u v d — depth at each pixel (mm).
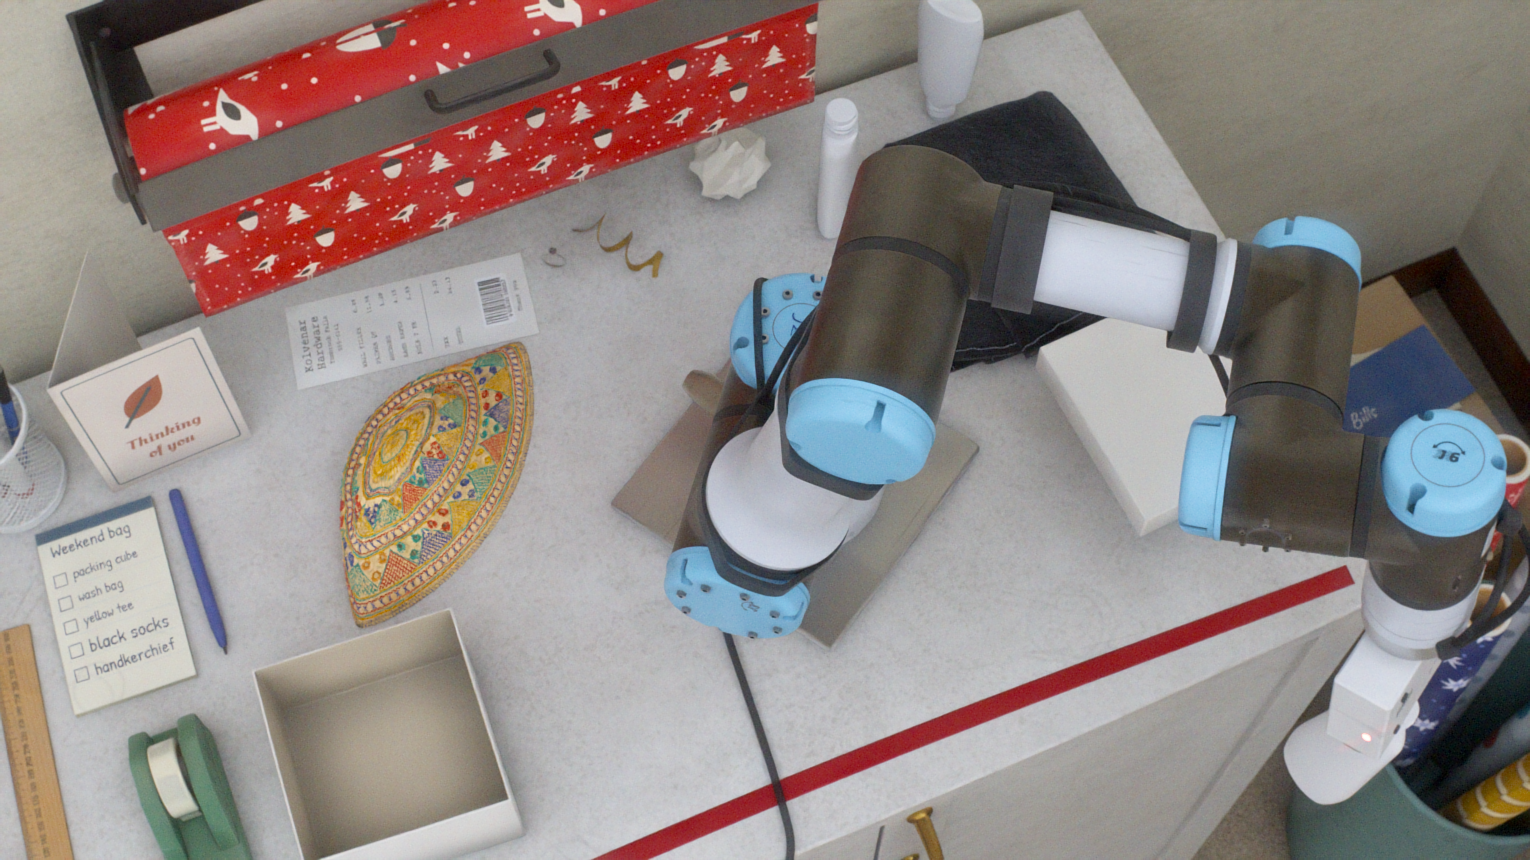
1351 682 1009
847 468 993
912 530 1380
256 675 1256
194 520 1395
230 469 1415
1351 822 1939
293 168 1196
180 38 1249
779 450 1056
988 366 1453
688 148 1548
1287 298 983
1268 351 972
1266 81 1896
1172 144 1929
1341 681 1011
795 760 1310
